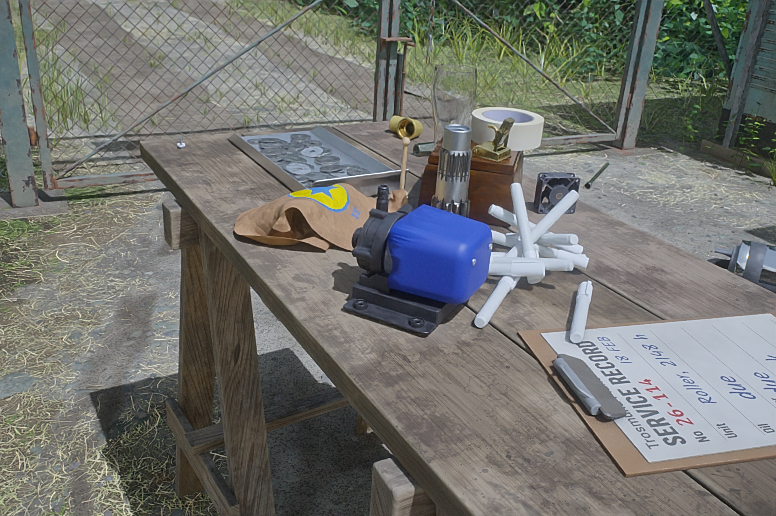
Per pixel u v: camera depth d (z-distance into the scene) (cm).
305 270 92.2
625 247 104.9
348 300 85.8
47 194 326.9
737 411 69.6
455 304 79.6
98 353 217.4
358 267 93.9
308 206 97.8
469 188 108.0
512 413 68.1
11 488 166.6
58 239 286.5
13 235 287.4
